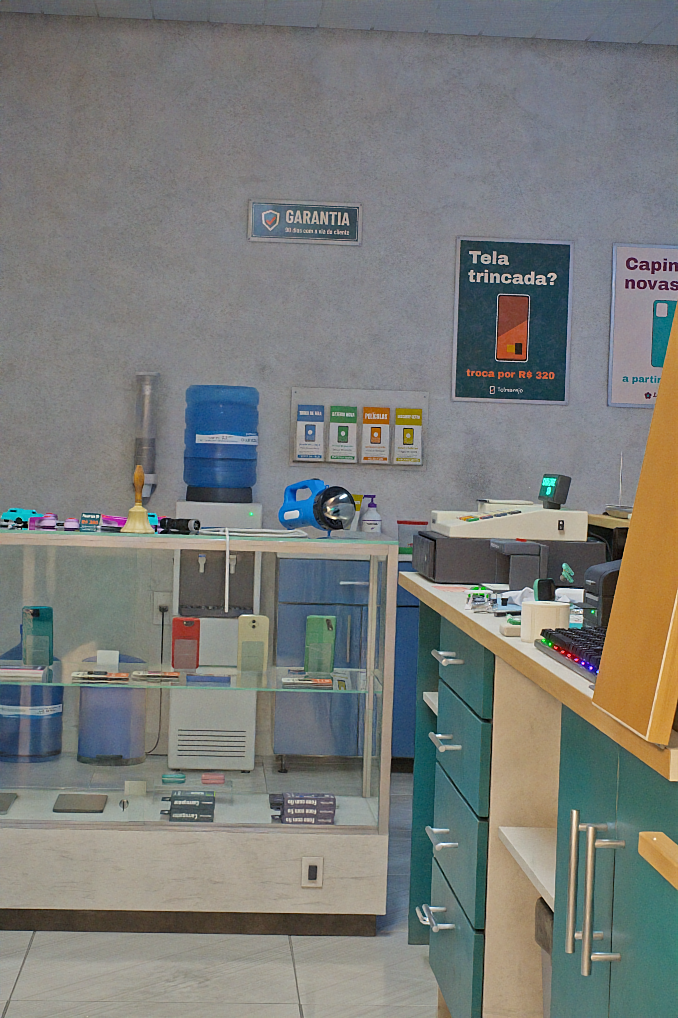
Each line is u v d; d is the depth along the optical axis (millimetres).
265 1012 3800
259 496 6976
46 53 6872
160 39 6899
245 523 6574
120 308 6919
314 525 4630
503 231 7011
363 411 6974
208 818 4474
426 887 4365
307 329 6970
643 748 1869
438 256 6996
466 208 6998
